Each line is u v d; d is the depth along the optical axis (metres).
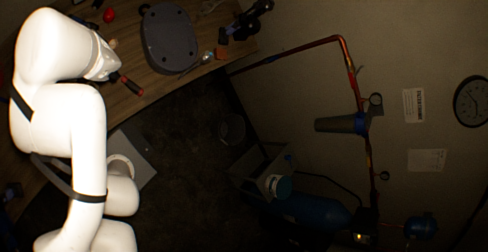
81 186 0.080
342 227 1.139
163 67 0.530
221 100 1.801
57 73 0.085
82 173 0.084
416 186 1.021
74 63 0.111
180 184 1.415
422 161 0.916
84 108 0.098
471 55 0.476
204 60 0.472
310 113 1.310
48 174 0.061
